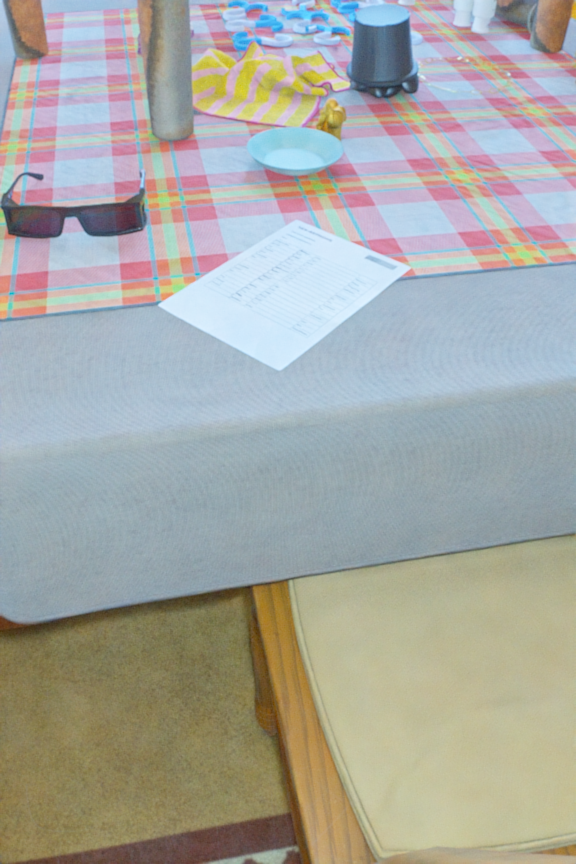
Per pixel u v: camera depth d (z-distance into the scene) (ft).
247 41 4.052
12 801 3.614
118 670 4.124
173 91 3.026
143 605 4.421
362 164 3.039
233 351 2.181
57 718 3.922
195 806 3.620
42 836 3.504
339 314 2.312
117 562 2.255
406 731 2.205
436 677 2.322
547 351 2.192
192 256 2.531
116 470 1.969
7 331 2.237
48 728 3.883
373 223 2.703
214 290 2.388
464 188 2.908
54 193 2.839
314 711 2.366
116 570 2.281
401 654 2.380
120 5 4.610
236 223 2.690
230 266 2.487
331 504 2.260
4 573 2.162
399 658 2.370
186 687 4.061
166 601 4.442
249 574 2.433
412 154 3.114
